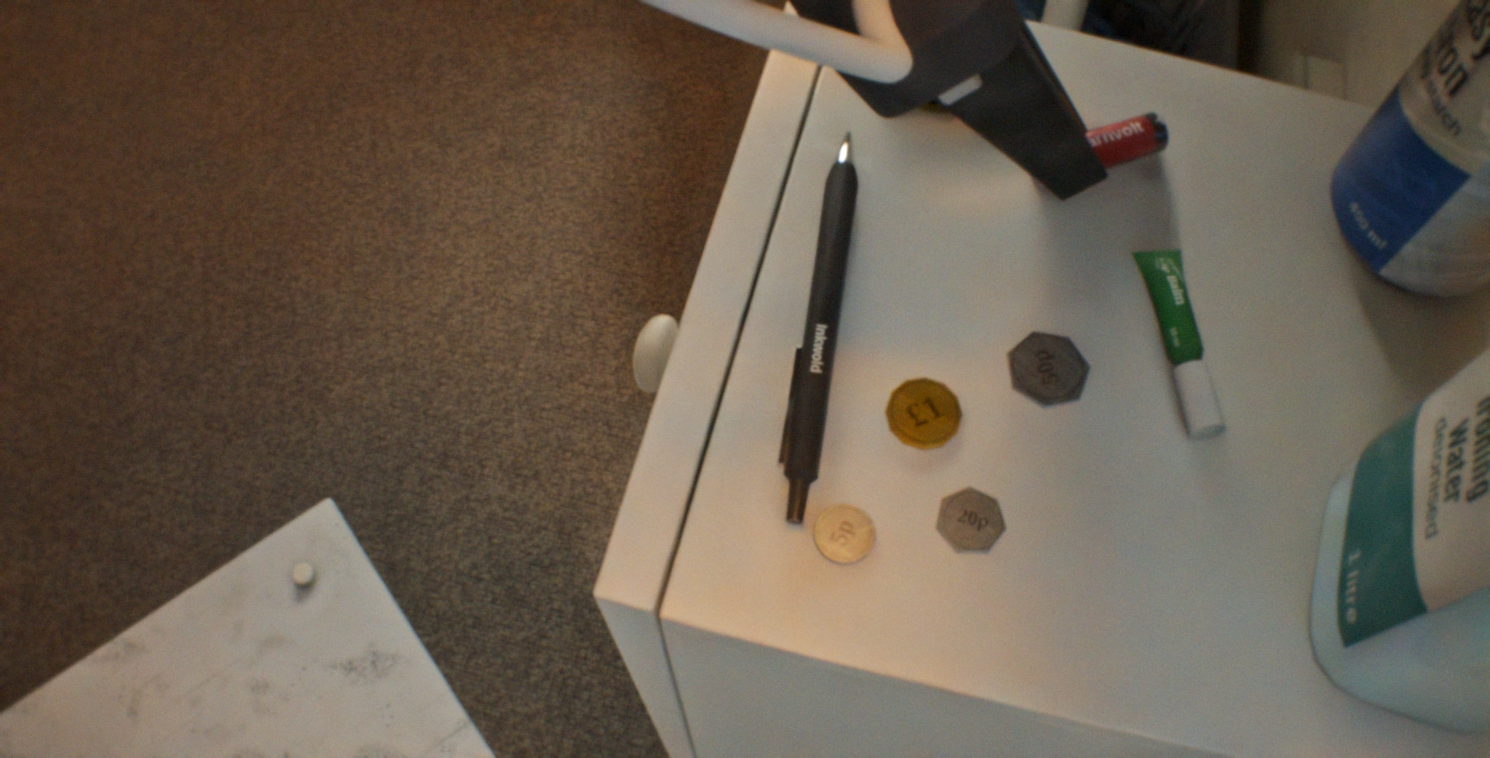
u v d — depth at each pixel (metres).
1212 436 0.342
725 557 0.324
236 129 1.114
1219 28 0.941
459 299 1.036
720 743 0.550
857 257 0.367
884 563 0.324
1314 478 0.338
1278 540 0.329
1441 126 0.307
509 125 1.121
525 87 1.142
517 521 0.948
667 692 0.450
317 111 1.125
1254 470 0.339
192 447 0.967
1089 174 0.360
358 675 0.877
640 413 0.992
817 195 0.376
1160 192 0.381
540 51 1.162
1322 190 0.385
